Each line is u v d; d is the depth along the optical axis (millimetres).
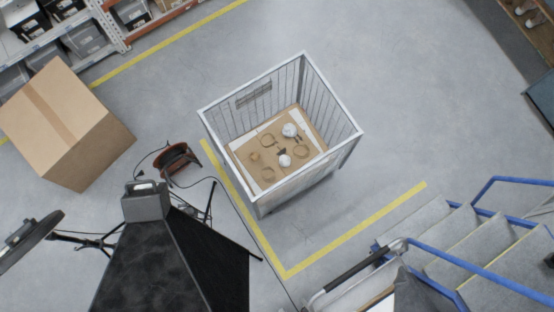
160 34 3012
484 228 1932
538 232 1688
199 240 1319
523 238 1684
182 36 3007
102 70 2948
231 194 2740
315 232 2684
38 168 2247
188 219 1355
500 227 1933
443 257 1520
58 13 2351
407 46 2989
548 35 2822
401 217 2704
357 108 2877
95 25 2714
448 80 2928
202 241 1334
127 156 2800
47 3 2238
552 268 1624
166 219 1215
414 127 2846
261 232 2684
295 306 2573
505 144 2819
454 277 1879
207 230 1439
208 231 1441
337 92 2904
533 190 2742
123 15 2683
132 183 1189
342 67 2948
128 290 1116
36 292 2588
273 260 2643
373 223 2696
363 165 2785
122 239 1179
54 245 2660
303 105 2882
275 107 2879
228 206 2723
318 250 2658
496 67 2955
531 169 2777
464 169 2778
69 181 2509
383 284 1835
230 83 2920
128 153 2805
